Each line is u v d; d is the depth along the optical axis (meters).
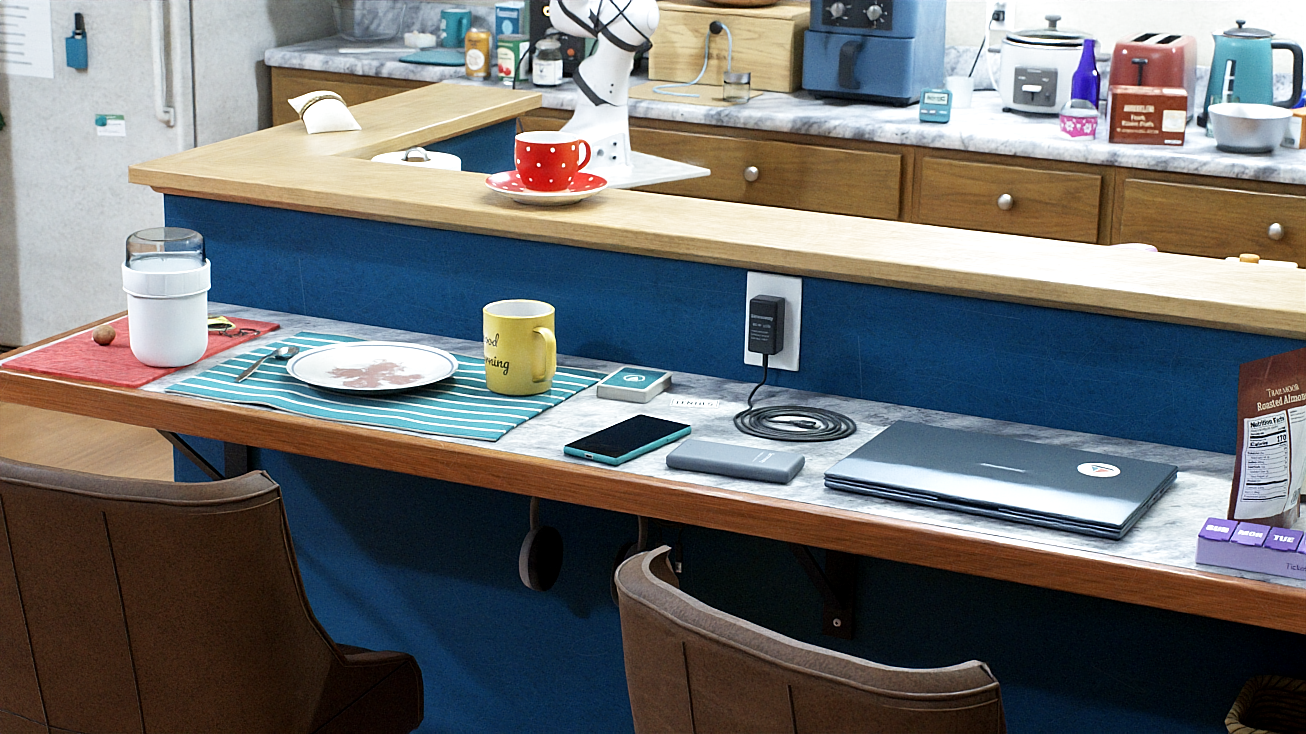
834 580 2.815
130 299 2.777
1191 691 2.662
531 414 2.647
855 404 2.726
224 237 3.086
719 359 2.817
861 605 2.816
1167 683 2.673
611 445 2.523
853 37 5.461
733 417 2.666
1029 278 2.587
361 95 6.038
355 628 3.152
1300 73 5.228
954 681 1.918
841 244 2.724
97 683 2.456
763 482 2.447
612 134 5.010
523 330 2.691
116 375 2.761
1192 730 2.674
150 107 5.936
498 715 3.086
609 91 4.994
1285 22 5.440
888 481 2.398
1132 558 2.253
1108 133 5.092
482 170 3.651
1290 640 2.598
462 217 2.879
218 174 3.037
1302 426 2.307
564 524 2.969
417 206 2.903
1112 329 2.598
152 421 2.703
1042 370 2.645
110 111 5.993
